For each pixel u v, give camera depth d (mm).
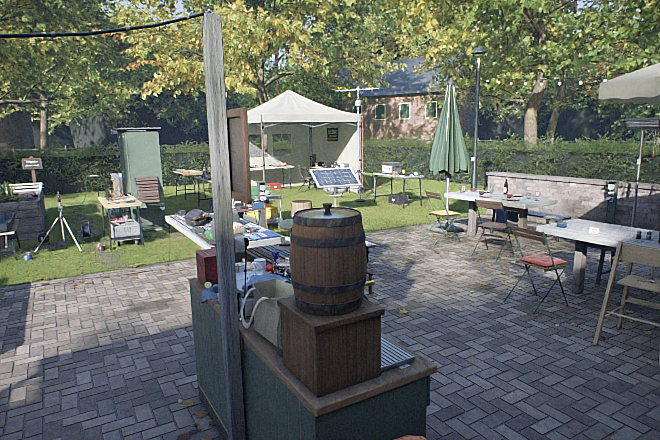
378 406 1794
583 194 8180
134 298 5265
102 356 3896
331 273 1661
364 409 1759
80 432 2897
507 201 6875
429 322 4464
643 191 7340
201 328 2971
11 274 6230
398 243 7618
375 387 1761
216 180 2085
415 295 5203
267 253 5528
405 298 5115
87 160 15049
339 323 1680
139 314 4794
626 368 3545
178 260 6815
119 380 3503
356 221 1700
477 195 7558
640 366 3574
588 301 4930
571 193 8368
